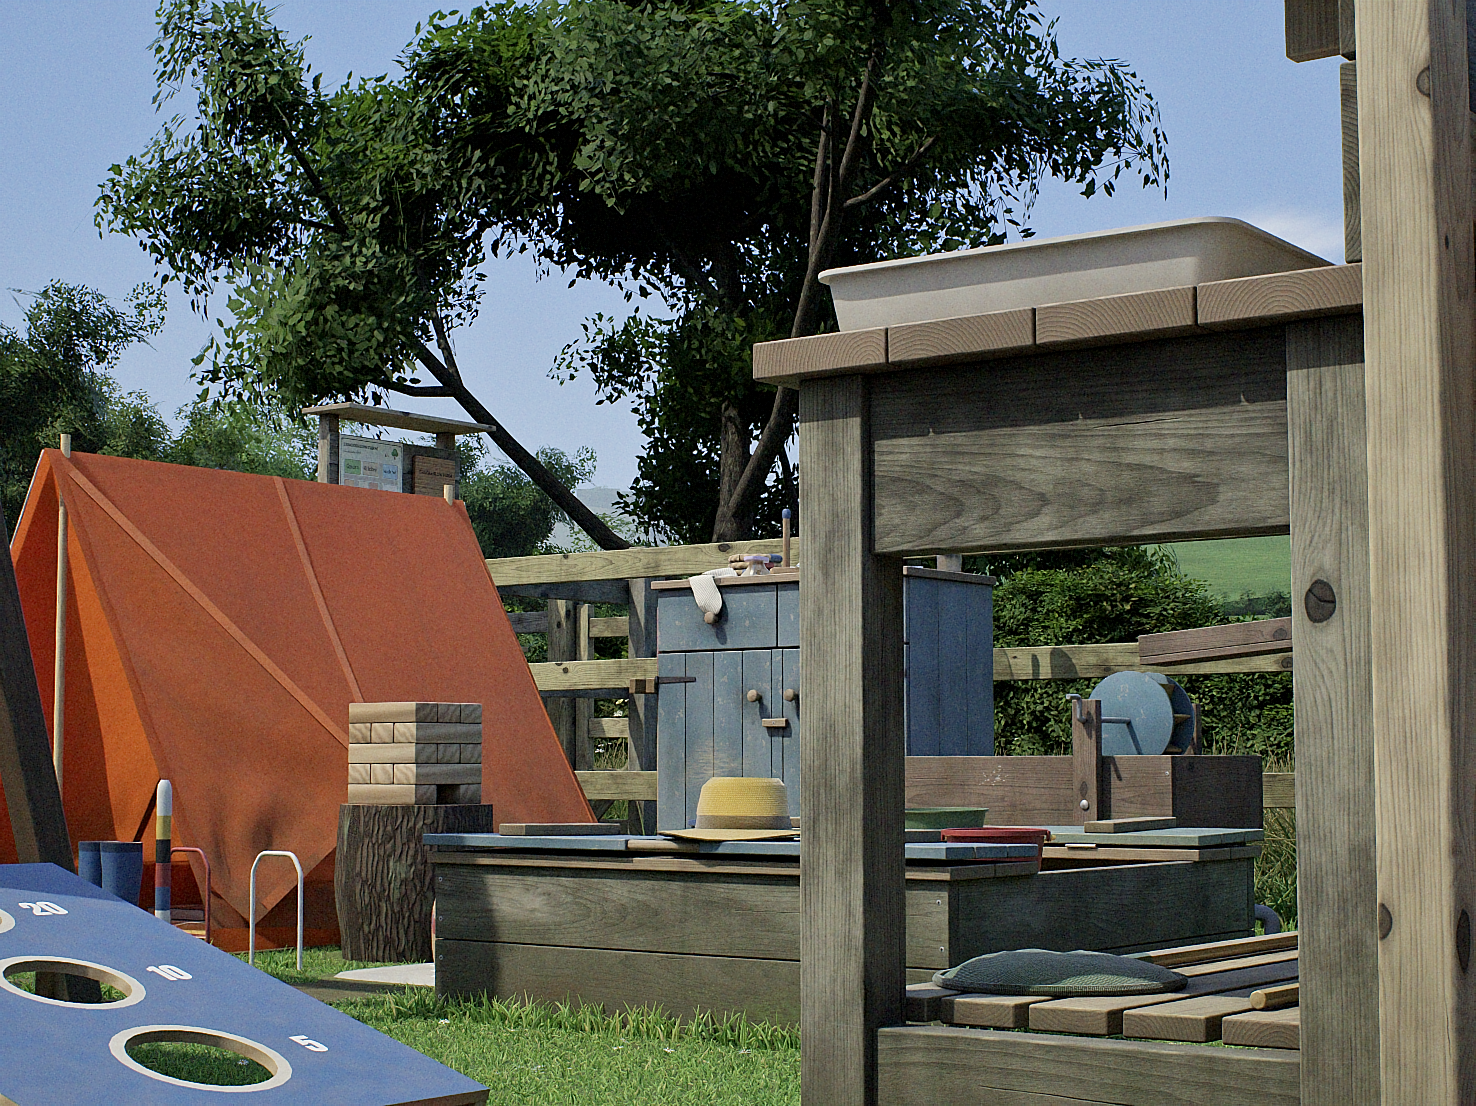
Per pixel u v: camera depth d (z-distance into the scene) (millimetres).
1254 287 1593
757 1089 3097
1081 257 1721
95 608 6027
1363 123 1463
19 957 2776
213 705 5531
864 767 1787
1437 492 1418
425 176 25801
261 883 5331
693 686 6241
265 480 6238
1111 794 5220
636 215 26968
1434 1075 1394
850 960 1780
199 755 5439
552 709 9891
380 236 25566
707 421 28097
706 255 26500
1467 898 1413
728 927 3650
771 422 24288
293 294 22160
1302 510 1582
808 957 1803
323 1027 2776
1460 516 1436
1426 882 1406
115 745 6286
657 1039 3662
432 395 24253
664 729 6291
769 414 25399
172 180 23307
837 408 1822
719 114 21217
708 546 6959
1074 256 1724
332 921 5511
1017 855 3554
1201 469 1641
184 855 6702
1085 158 21820
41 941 2856
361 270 22453
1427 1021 1399
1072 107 21389
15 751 4093
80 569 5932
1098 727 5232
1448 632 1411
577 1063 3338
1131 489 1673
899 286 1811
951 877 3402
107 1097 2396
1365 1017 1531
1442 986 1395
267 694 5643
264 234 23927
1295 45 1695
